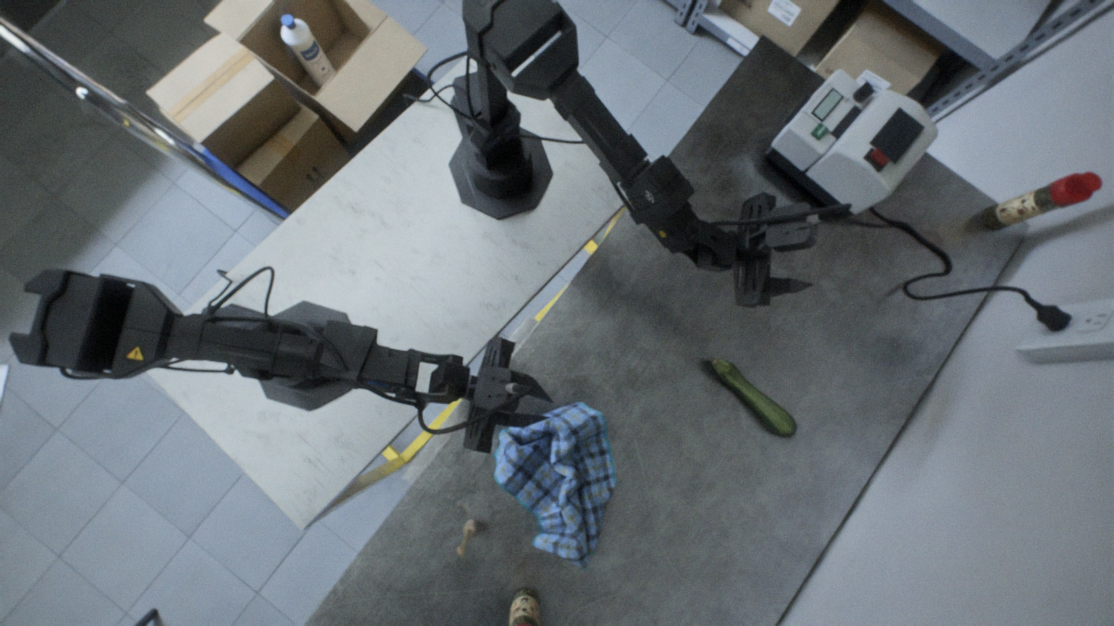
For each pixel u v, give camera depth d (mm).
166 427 1559
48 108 1673
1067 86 1003
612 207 927
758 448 732
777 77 810
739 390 721
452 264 901
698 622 697
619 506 713
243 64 1143
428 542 695
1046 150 919
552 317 743
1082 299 634
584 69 1774
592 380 734
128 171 1657
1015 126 1079
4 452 1529
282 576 1519
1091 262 660
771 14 1604
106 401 1561
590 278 754
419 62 1751
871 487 737
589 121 517
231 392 856
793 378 747
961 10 1270
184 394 852
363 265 894
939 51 1493
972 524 562
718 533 714
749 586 706
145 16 1729
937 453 672
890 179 668
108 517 1518
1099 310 560
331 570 1527
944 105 1435
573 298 749
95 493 1525
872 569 639
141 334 438
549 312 744
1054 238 750
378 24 1384
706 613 699
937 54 1492
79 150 1659
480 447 556
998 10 1275
